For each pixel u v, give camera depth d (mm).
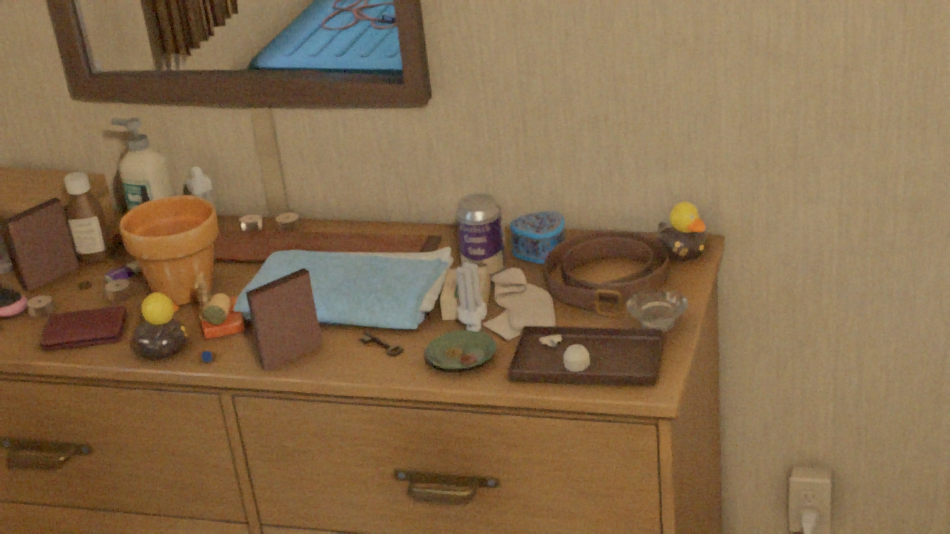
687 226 2247
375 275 2216
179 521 2271
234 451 2171
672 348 2061
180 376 2104
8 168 2534
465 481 2101
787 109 2216
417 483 2125
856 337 2392
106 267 2392
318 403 2089
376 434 2095
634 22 2199
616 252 2292
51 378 2177
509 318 2141
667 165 2308
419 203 2443
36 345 2194
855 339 2395
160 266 2213
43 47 2448
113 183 2559
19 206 2400
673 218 2253
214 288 2305
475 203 2223
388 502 2156
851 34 2136
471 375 2039
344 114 2388
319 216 2500
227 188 2512
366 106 2371
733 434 2544
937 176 2219
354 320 2159
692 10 2169
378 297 2166
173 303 2150
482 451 2068
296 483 2177
